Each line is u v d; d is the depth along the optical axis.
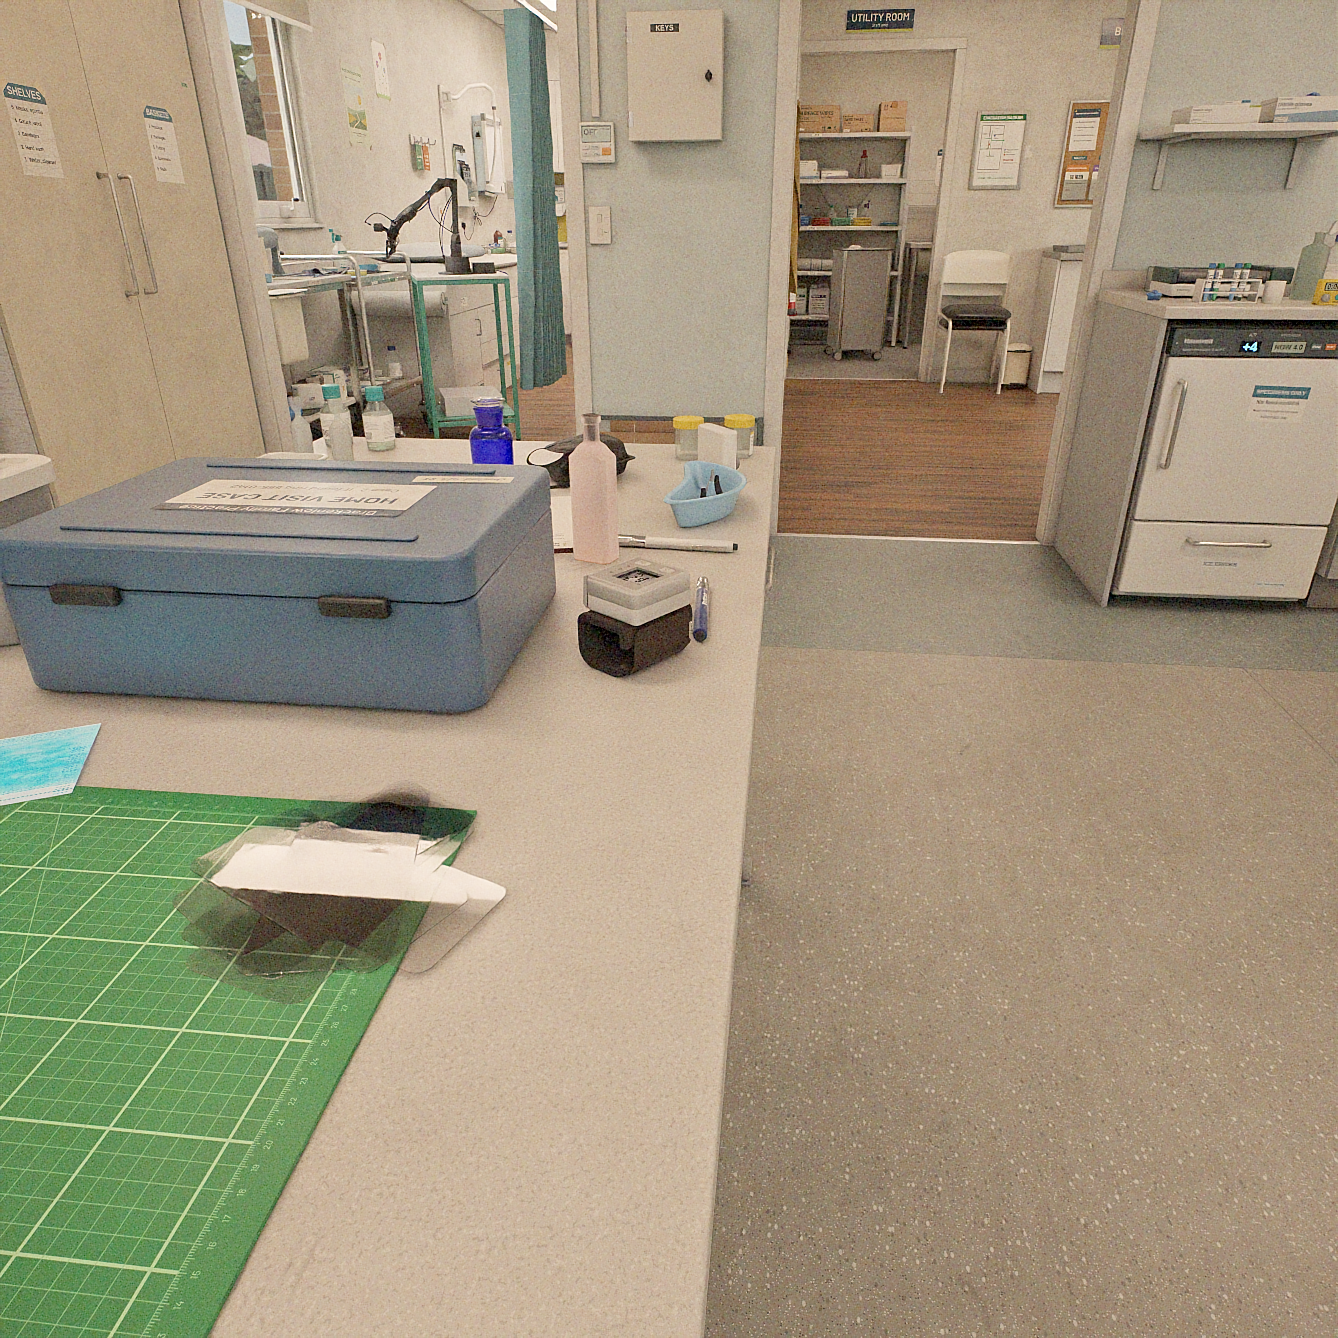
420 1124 0.375
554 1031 0.417
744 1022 1.451
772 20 2.933
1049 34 6.022
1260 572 2.865
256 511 0.719
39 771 0.606
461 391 5.212
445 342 5.610
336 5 5.235
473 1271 0.323
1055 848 1.846
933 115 8.401
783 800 2.001
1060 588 3.130
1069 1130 1.278
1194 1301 1.076
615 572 0.739
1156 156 2.969
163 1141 0.365
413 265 5.520
